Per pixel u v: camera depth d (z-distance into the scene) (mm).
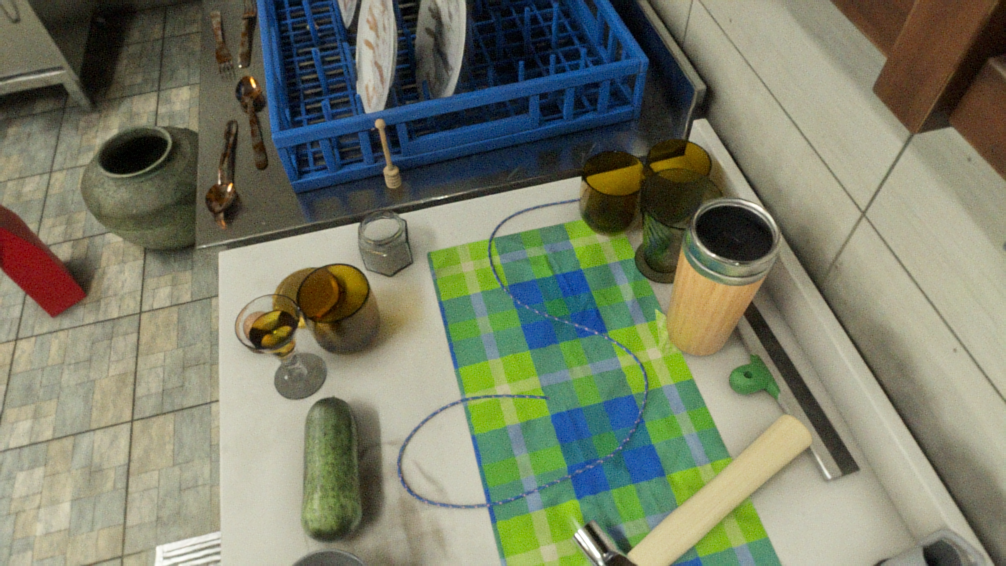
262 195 890
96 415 1652
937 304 568
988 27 129
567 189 879
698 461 658
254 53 1076
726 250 610
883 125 584
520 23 1081
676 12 922
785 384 694
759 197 817
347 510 597
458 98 840
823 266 718
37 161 2200
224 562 617
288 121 926
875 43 165
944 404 585
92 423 1639
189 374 1712
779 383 694
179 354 1748
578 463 661
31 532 1487
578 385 711
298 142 823
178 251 1953
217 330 1788
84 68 2492
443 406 700
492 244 827
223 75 1045
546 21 1101
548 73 1021
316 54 934
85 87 2424
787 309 738
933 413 602
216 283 1880
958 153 512
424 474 660
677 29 930
